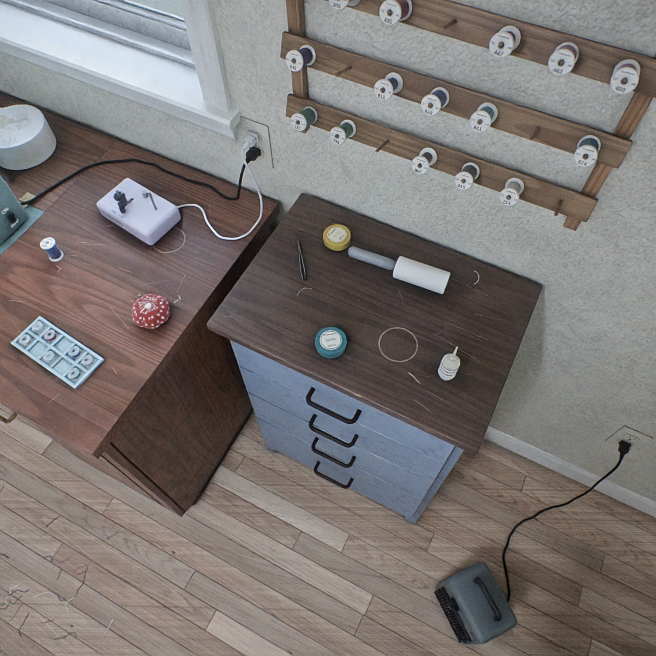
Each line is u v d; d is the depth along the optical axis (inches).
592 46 26.87
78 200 50.27
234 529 64.73
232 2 36.23
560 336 47.69
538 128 31.14
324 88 38.30
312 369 39.24
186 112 44.68
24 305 44.70
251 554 63.38
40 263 46.77
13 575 62.29
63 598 61.14
